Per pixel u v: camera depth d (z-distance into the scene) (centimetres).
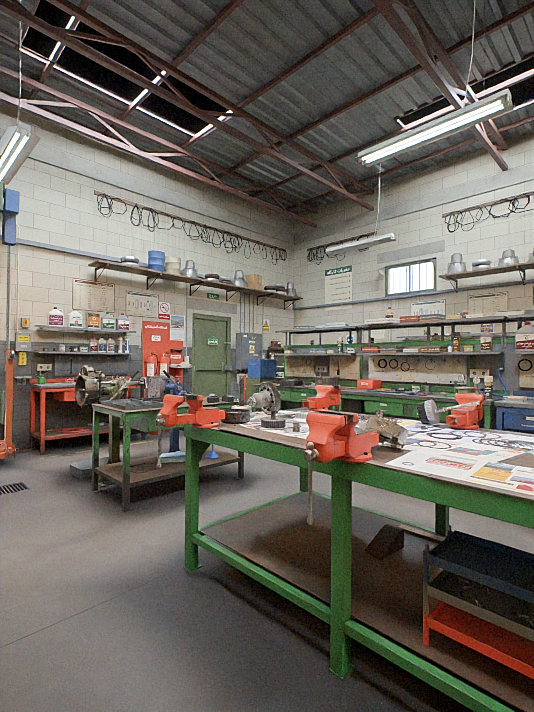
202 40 403.9
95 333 580.0
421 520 293.7
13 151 357.8
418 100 508.5
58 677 146.7
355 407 499.0
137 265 588.5
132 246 621.9
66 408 550.9
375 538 204.3
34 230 523.0
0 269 495.5
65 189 550.9
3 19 388.0
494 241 606.0
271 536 218.0
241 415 222.7
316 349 515.2
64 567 224.0
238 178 696.0
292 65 444.0
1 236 492.2
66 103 490.7
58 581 209.9
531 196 571.9
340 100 509.6
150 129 571.1
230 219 764.7
